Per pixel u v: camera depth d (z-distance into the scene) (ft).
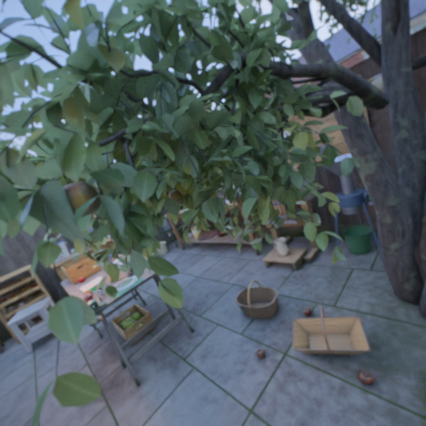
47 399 6.745
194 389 5.278
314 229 2.815
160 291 1.705
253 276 9.162
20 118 1.196
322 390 4.300
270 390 4.642
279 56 2.565
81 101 1.392
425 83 6.319
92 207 1.287
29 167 1.177
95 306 5.325
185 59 1.762
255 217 3.319
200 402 4.930
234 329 6.683
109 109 1.595
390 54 4.736
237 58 2.175
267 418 4.189
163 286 1.729
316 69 2.756
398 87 4.831
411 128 4.898
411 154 4.989
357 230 8.320
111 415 5.439
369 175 5.007
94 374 7.010
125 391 5.955
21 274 12.499
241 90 2.548
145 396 5.586
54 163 1.384
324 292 6.790
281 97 2.905
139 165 3.352
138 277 1.352
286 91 2.855
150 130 1.407
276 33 2.660
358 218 9.041
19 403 7.034
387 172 4.867
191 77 2.302
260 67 2.372
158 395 5.478
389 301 5.644
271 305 6.397
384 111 7.121
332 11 5.286
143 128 1.365
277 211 3.944
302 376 4.676
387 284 6.188
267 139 2.402
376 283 6.366
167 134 1.682
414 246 5.087
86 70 1.294
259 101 2.302
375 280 6.489
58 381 1.018
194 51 1.833
